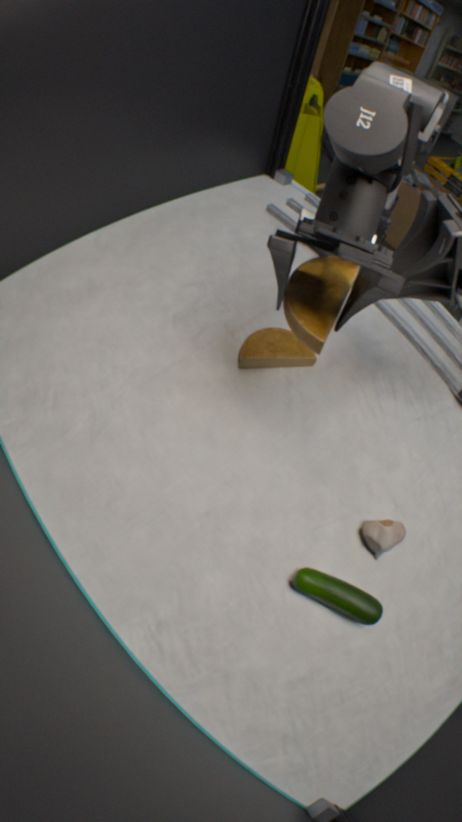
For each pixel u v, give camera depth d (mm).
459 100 3187
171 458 511
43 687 180
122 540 456
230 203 767
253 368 588
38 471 473
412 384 625
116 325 587
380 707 391
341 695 398
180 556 459
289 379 589
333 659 422
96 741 172
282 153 761
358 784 322
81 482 478
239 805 214
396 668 420
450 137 3837
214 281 653
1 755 87
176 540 467
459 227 231
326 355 619
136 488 487
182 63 416
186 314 614
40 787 86
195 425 536
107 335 577
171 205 739
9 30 177
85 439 503
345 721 379
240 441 536
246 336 611
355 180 226
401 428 584
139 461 503
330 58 1776
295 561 476
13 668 167
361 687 405
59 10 192
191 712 369
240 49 433
